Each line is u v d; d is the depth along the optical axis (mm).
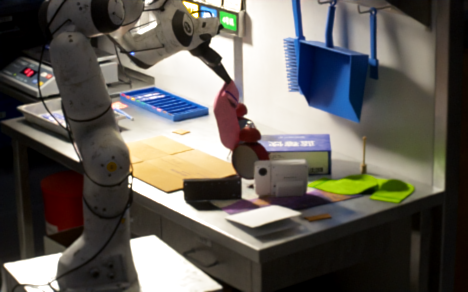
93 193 3069
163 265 3243
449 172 3571
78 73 3004
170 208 3517
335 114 3816
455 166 3581
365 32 3760
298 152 3725
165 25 3392
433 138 3585
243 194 3590
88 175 3040
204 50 3540
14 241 5357
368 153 3821
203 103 4484
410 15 3493
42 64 4716
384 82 3722
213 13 4319
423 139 3618
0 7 5893
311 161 3729
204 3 4354
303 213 3441
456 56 3510
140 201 3643
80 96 3017
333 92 3823
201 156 3907
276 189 3557
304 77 3886
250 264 3297
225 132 3652
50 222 4813
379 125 3764
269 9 4118
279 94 4136
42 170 6243
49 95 4623
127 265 3118
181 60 4570
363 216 3404
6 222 5571
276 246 3238
